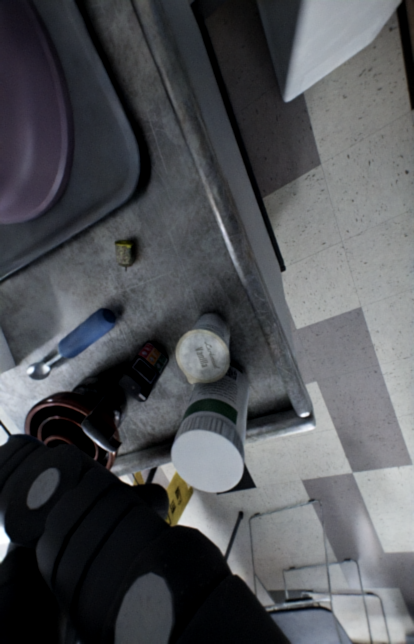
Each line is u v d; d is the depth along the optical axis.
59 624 0.078
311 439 1.602
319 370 1.433
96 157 0.325
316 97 1.039
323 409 1.513
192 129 0.272
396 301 1.240
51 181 0.325
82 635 0.064
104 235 0.361
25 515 0.082
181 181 0.319
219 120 0.599
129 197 0.317
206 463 0.294
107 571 0.065
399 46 0.959
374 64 0.983
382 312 1.268
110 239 0.362
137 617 0.057
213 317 0.355
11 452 0.101
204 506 1.990
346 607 2.058
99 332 0.384
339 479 1.665
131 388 0.342
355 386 1.427
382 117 1.026
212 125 0.449
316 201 1.154
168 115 0.299
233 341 0.382
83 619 0.064
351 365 1.389
